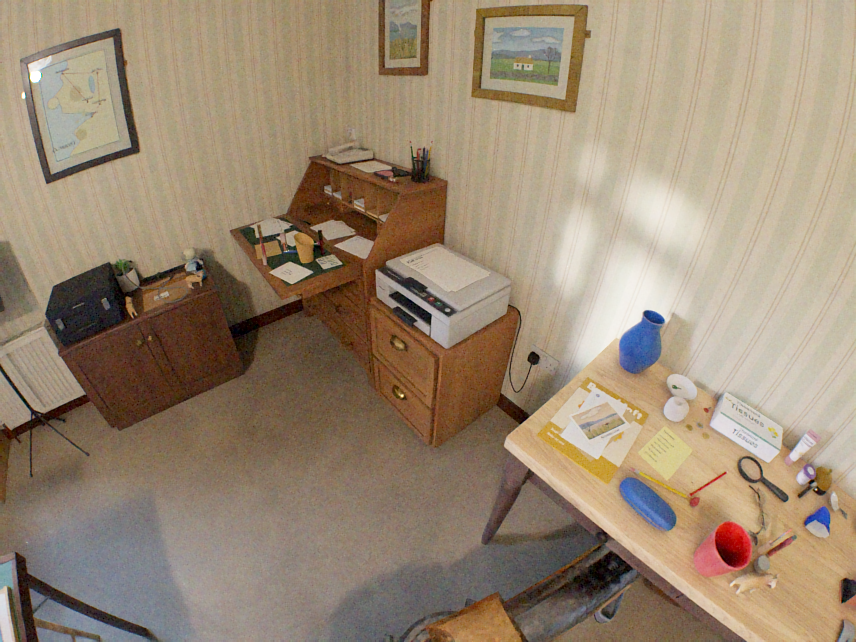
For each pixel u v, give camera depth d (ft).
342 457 5.207
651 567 1.892
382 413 5.925
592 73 2.865
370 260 4.843
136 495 4.247
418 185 4.744
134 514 3.998
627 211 3.214
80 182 4.045
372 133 6.042
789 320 2.222
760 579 1.387
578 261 3.908
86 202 4.251
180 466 4.785
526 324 4.933
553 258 4.173
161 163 4.833
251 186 6.097
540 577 3.759
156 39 3.750
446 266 4.675
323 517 4.410
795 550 1.592
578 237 3.791
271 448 5.245
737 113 2.020
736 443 2.519
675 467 2.408
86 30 2.946
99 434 4.994
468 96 4.153
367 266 4.860
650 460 2.487
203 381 5.780
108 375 4.524
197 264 5.279
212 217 5.888
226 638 2.946
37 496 3.726
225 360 5.935
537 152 3.762
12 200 3.323
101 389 4.513
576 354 4.405
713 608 1.499
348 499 4.655
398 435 5.577
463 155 4.647
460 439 5.534
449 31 3.885
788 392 2.349
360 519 4.423
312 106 6.032
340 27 5.467
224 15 4.187
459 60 3.994
